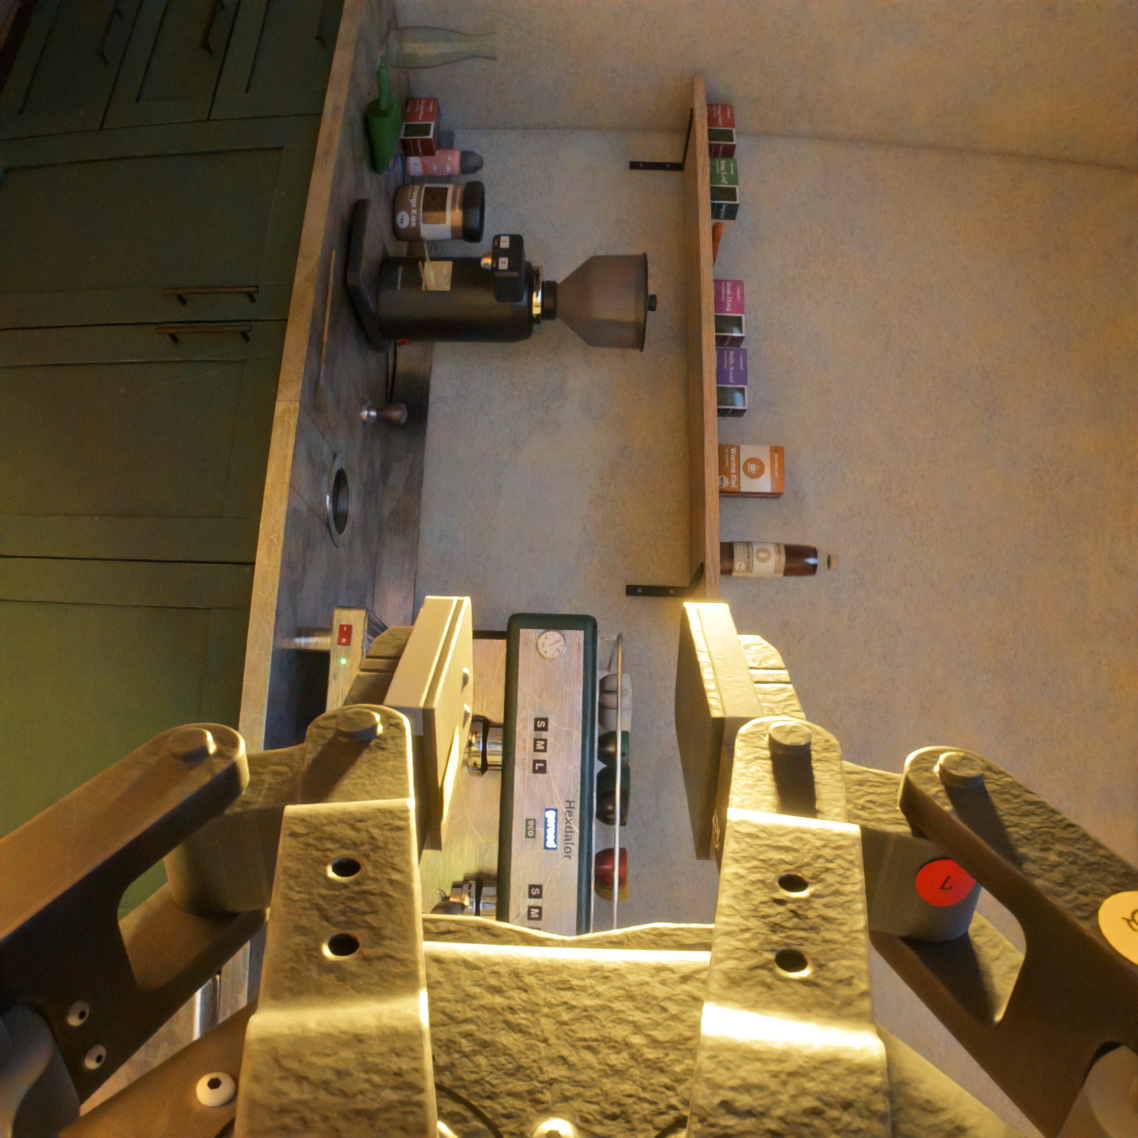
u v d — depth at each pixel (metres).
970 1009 0.089
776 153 2.272
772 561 1.817
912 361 2.115
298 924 0.068
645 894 1.829
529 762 1.379
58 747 1.311
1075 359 2.112
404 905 0.070
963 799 0.092
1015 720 1.899
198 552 1.376
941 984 0.092
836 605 1.971
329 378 1.570
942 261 2.184
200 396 1.451
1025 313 2.145
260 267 1.510
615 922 1.334
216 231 1.532
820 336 2.134
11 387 1.467
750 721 0.110
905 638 1.950
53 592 1.364
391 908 0.070
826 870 0.075
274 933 0.067
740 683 0.117
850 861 0.076
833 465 2.052
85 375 1.468
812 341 2.131
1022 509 2.018
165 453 1.427
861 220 2.216
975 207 2.225
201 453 1.425
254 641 1.312
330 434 1.592
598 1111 0.059
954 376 2.104
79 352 1.470
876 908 0.099
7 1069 0.065
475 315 1.784
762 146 2.278
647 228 2.218
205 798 0.093
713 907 1.819
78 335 1.479
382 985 0.062
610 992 0.070
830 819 0.089
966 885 0.094
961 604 1.966
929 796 0.092
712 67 2.061
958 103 2.104
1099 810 1.844
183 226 1.537
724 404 1.904
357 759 0.098
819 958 0.065
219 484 1.411
